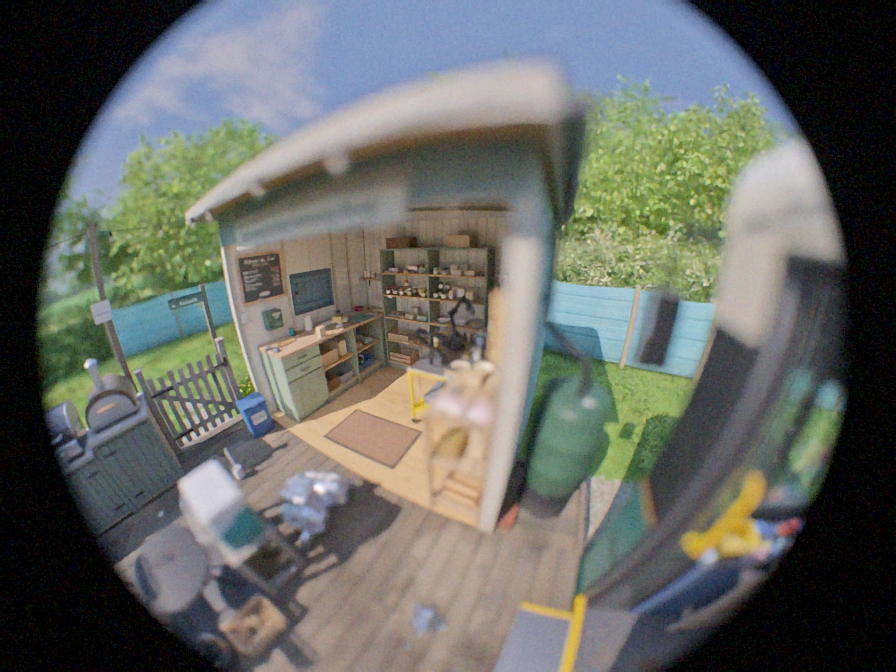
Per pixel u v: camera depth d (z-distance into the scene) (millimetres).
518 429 1509
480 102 477
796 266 258
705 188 3463
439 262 3403
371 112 597
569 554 1251
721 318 551
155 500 1178
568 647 666
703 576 490
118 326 4031
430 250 3137
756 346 377
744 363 418
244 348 2347
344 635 775
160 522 1021
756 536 412
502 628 851
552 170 1060
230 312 7569
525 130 673
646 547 664
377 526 1541
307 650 631
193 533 828
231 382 2420
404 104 551
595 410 1191
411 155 916
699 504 482
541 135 692
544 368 4541
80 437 688
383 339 3879
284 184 1296
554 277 1181
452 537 1474
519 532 1478
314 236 2991
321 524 1357
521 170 769
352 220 1133
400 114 567
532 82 411
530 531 1474
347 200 1109
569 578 1087
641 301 3970
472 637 813
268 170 871
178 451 1767
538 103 427
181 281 7143
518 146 742
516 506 1639
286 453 2149
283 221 1375
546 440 1343
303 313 3054
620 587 706
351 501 1728
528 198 793
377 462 2158
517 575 1170
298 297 2991
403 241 3233
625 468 2184
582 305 4622
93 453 726
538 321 1558
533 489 1569
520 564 1242
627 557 729
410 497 1809
